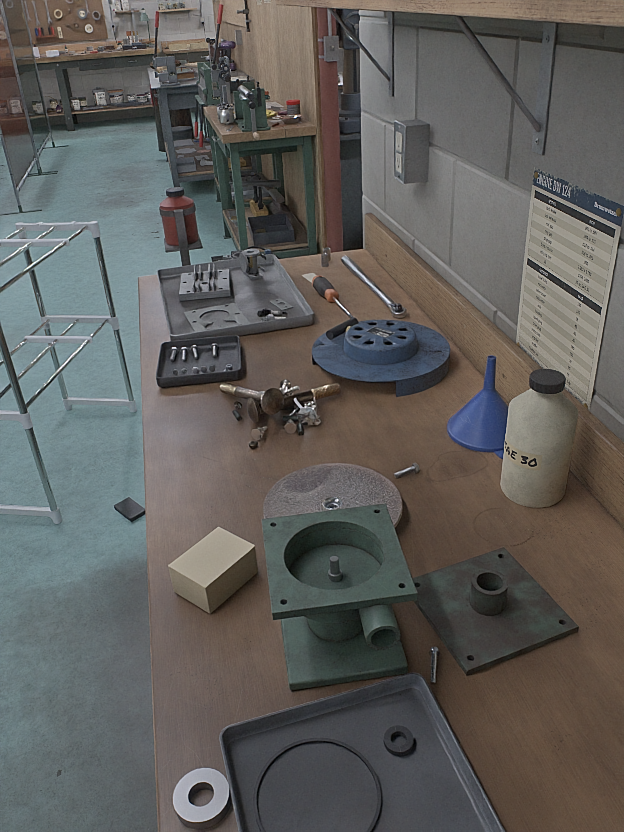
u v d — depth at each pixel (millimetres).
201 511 942
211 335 1383
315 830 575
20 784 1573
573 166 887
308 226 4021
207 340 1357
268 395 1078
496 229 1126
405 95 1423
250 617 779
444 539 871
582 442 934
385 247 1652
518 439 876
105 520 2358
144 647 1892
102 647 1899
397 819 579
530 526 883
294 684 690
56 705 1748
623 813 576
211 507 948
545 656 715
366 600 653
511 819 577
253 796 599
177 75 5792
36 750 1644
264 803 597
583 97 842
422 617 767
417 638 743
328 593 662
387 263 1657
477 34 1080
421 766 618
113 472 2593
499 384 1159
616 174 805
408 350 1211
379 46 1527
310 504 909
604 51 789
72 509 2417
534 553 842
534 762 618
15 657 1882
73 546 2254
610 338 870
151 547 886
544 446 861
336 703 667
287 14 3968
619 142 790
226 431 1108
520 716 658
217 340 1359
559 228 941
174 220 1885
